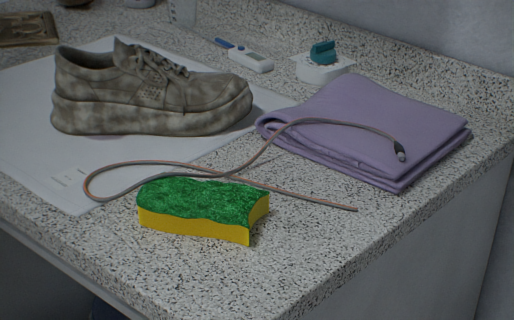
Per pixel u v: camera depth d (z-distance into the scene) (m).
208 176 0.830
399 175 0.846
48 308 1.635
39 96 1.007
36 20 1.237
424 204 0.842
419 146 0.904
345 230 0.786
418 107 0.983
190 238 0.757
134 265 0.714
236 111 0.946
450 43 1.057
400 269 0.889
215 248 0.745
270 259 0.736
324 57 1.090
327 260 0.740
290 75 1.123
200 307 0.669
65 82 0.891
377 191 0.857
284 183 0.859
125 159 0.880
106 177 0.843
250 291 0.693
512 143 1.005
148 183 0.786
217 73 0.958
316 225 0.791
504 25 0.992
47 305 1.629
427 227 0.904
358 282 0.804
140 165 0.870
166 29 1.253
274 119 0.961
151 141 0.921
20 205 0.787
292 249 0.752
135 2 1.318
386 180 0.850
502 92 1.018
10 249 1.484
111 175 0.848
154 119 0.923
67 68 0.880
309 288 0.702
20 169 0.846
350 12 1.146
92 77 0.887
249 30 1.274
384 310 0.902
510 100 1.015
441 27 1.055
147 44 1.189
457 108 1.062
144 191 0.771
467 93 1.054
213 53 1.177
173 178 0.797
